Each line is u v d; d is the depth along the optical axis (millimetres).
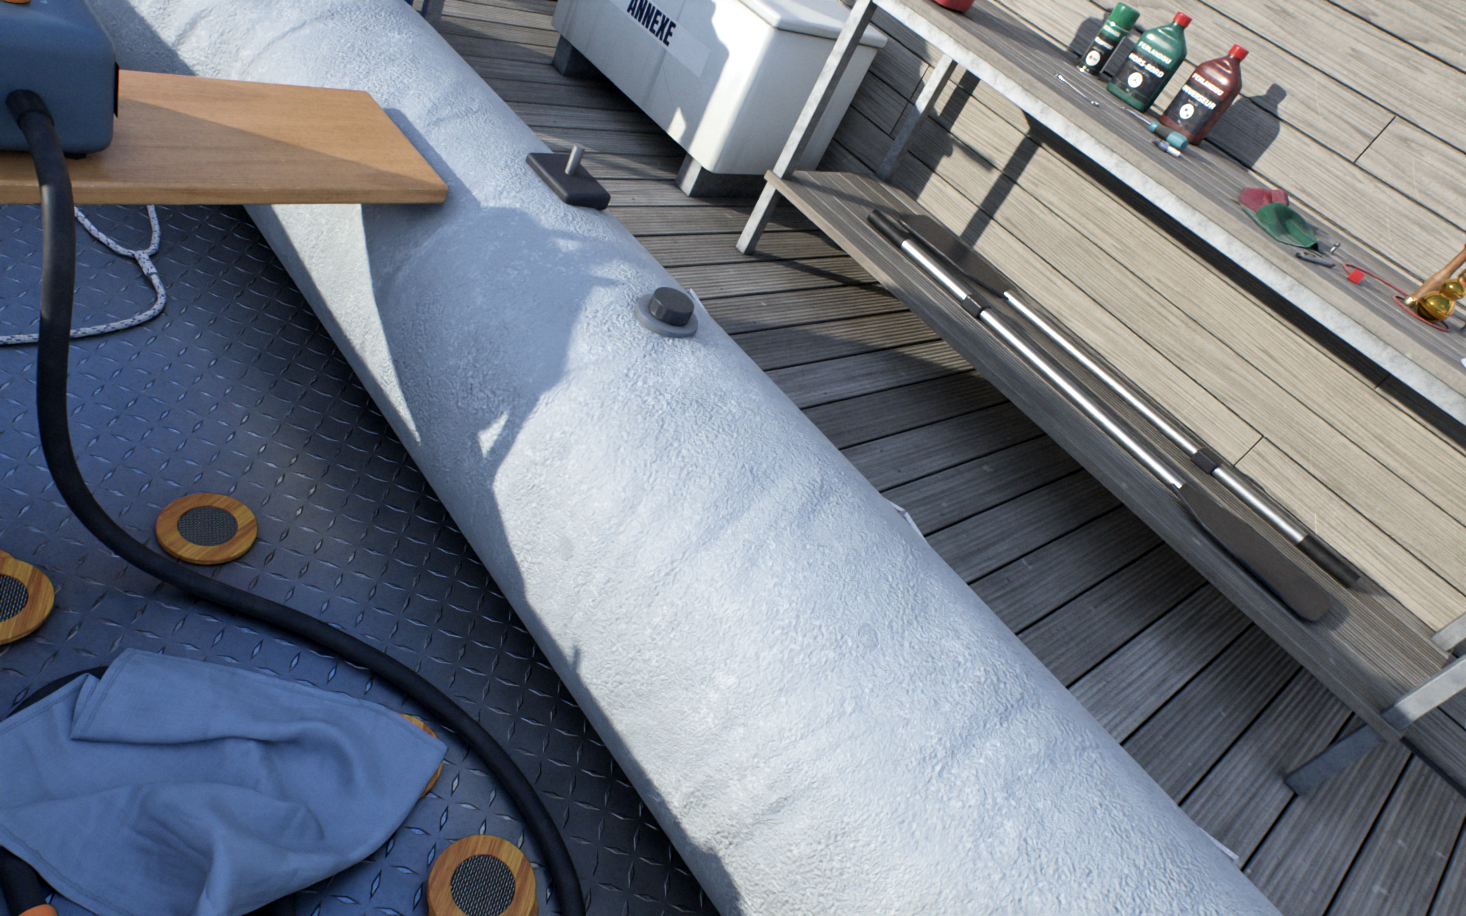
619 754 958
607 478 947
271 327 1361
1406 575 2354
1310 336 2405
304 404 1279
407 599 1119
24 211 1334
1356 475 2390
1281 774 2087
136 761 874
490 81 3078
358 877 878
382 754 959
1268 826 1945
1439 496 2280
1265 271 1924
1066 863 749
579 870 966
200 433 1174
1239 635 2499
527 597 1008
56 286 794
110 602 974
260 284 1419
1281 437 2492
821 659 837
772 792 815
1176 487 2255
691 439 957
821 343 2677
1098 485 2723
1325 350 2388
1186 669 2233
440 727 1019
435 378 1068
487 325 1050
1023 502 2489
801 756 811
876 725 806
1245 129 2423
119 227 1387
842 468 1007
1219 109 2300
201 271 1388
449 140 1196
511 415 1006
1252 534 2235
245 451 1182
